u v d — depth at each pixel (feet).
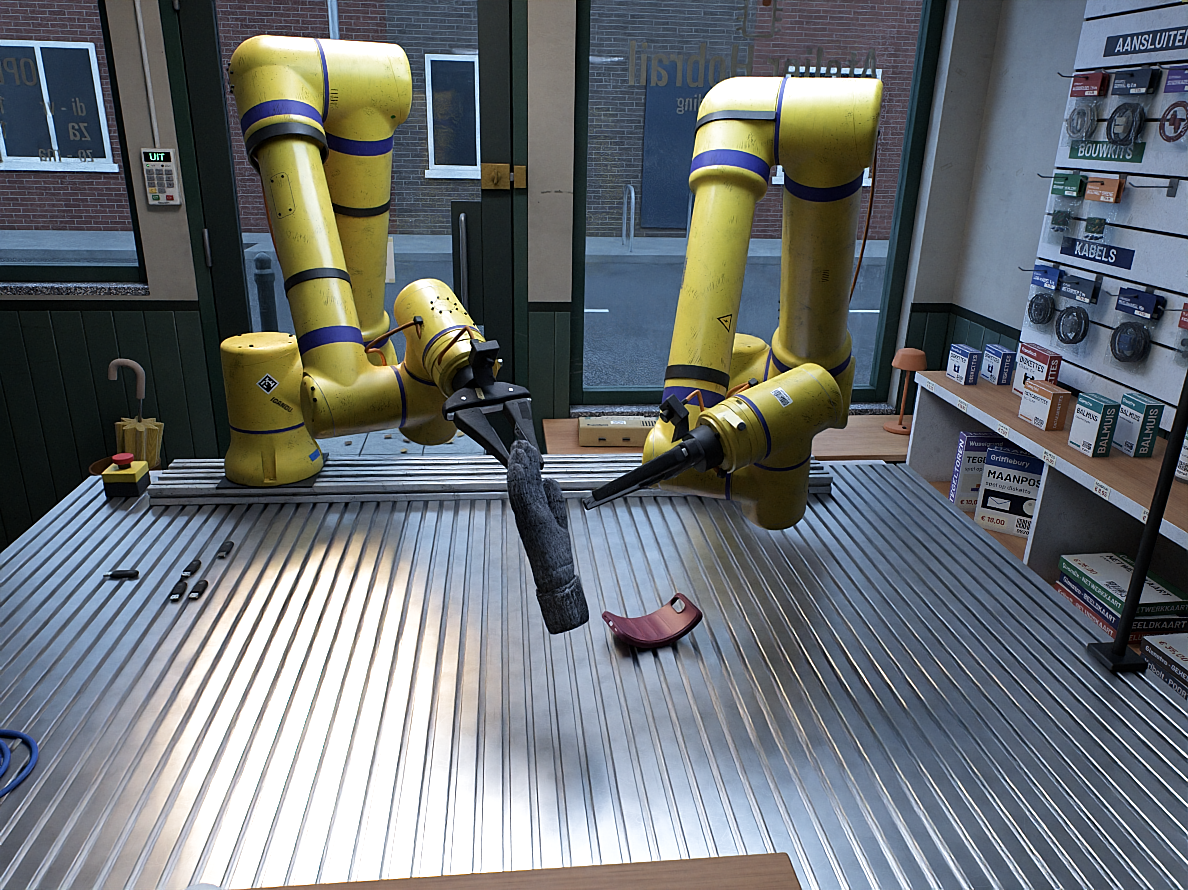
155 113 8.786
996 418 7.471
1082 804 3.448
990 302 9.614
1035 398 7.286
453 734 3.799
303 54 4.609
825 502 6.180
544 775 3.528
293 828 3.234
